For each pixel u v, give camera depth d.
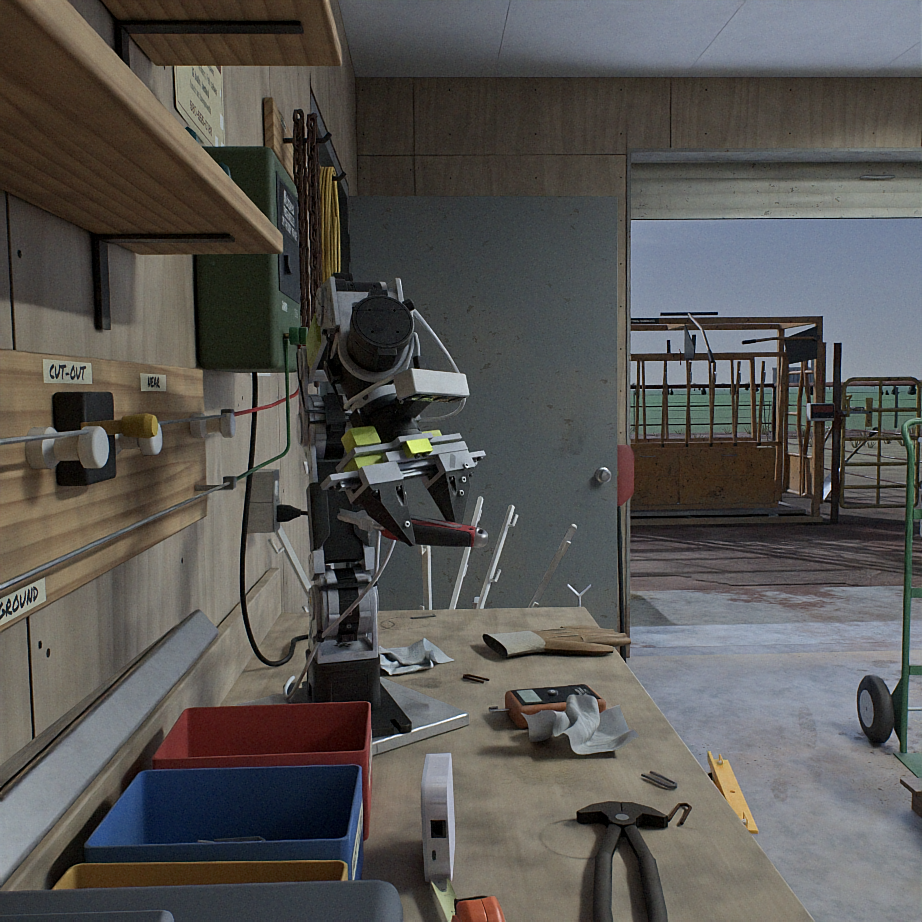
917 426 8.757
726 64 4.123
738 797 2.713
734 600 5.660
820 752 3.289
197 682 1.120
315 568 1.110
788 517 8.866
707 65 4.133
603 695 1.263
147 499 0.945
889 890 2.383
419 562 3.775
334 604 1.099
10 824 0.208
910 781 2.802
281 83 2.012
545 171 4.292
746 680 4.109
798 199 4.567
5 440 0.536
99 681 0.855
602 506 3.813
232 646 1.321
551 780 0.990
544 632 1.510
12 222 0.689
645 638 4.822
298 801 0.819
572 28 3.691
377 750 1.063
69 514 0.739
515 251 3.707
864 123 4.329
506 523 2.424
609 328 3.758
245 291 1.222
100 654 0.859
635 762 1.035
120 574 0.917
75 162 0.588
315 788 0.818
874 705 3.305
